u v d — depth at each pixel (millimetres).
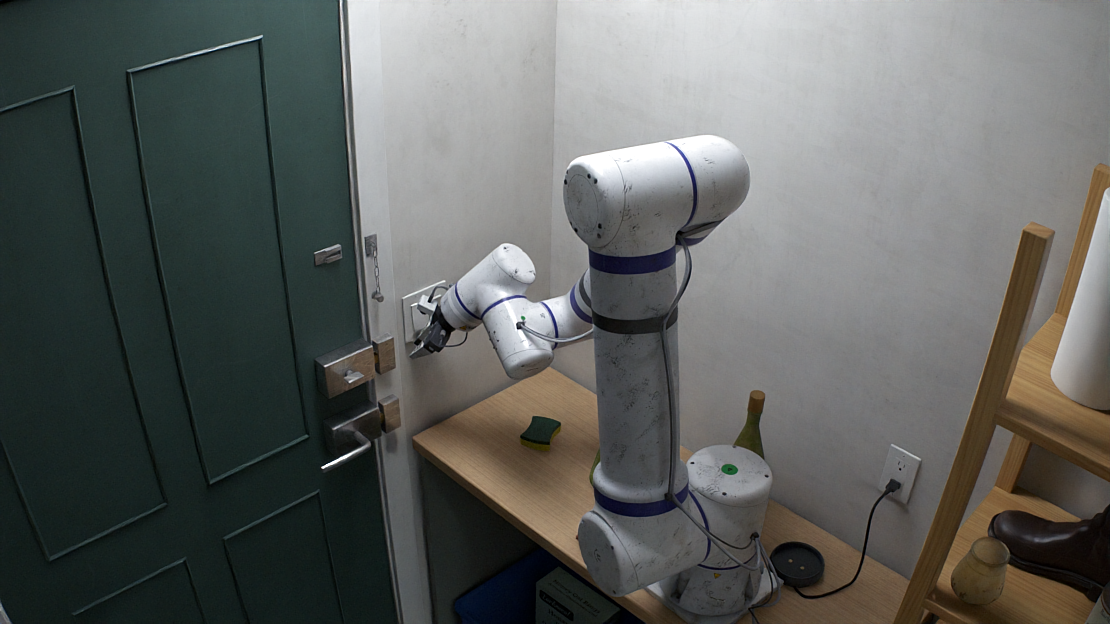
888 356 1688
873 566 1838
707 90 1779
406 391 2140
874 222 1612
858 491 1851
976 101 1382
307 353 1893
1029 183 1363
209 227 1614
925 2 1381
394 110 1801
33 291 1405
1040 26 1251
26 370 1446
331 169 1756
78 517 1627
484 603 2587
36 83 1274
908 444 1719
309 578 2154
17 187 1318
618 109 1968
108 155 1416
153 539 1779
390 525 2260
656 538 1528
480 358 2274
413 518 2309
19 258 1365
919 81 1445
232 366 1769
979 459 1179
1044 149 1322
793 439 1936
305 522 2074
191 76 1468
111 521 1687
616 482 1518
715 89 1764
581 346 2344
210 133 1540
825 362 1805
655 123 1908
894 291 1631
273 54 1564
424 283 2047
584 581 2616
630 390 1441
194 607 1925
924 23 1397
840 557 1863
